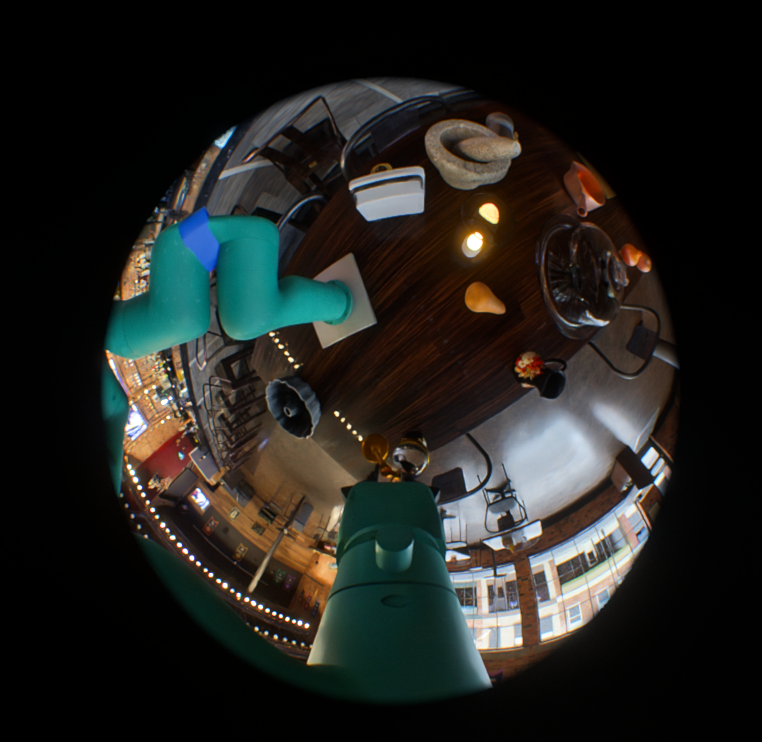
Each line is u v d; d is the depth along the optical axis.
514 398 0.405
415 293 0.354
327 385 0.533
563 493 1.685
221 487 5.349
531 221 0.186
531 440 1.401
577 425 1.154
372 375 0.478
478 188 0.188
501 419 1.387
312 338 0.466
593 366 0.850
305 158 0.246
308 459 2.484
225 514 4.714
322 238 0.322
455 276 0.314
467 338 0.372
